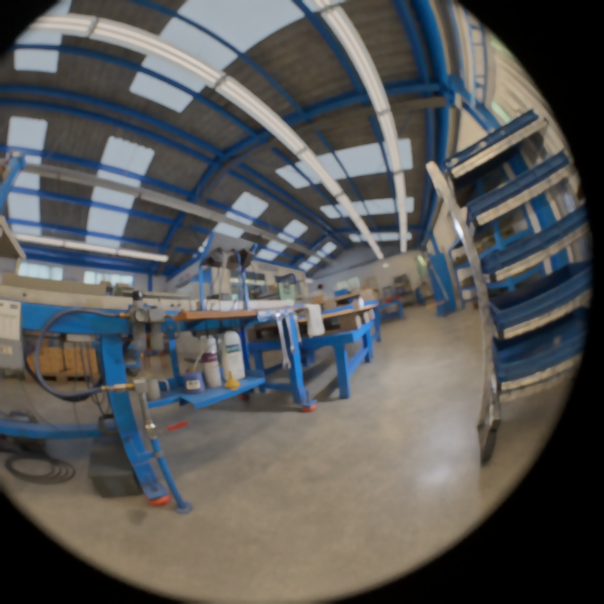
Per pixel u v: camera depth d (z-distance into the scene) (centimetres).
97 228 396.5
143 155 313.4
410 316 430.6
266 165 419.4
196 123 279.3
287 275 167.4
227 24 87.5
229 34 103.9
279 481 45.8
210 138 323.6
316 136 291.6
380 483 28.8
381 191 431.3
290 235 765.0
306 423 93.3
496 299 38.5
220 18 76.9
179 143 317.1
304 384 169.4
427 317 319.6
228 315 69.3
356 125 236.3
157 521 18.2
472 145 25.7
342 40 74.4
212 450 72.6
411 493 16.9
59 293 43.6
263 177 468.9
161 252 546.7
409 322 346.7
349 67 120.1
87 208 329.2
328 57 121.7
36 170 122.3
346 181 434.4
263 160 401.0
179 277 587.0
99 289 62.6
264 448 73.0
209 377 65.3
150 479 33.6
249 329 200.3
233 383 63.3
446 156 183.2
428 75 75.4
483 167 25.8
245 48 128.4
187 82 183.2
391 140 203.2
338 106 190.0
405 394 85.7
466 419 31.6
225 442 81.3
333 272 1173.7
